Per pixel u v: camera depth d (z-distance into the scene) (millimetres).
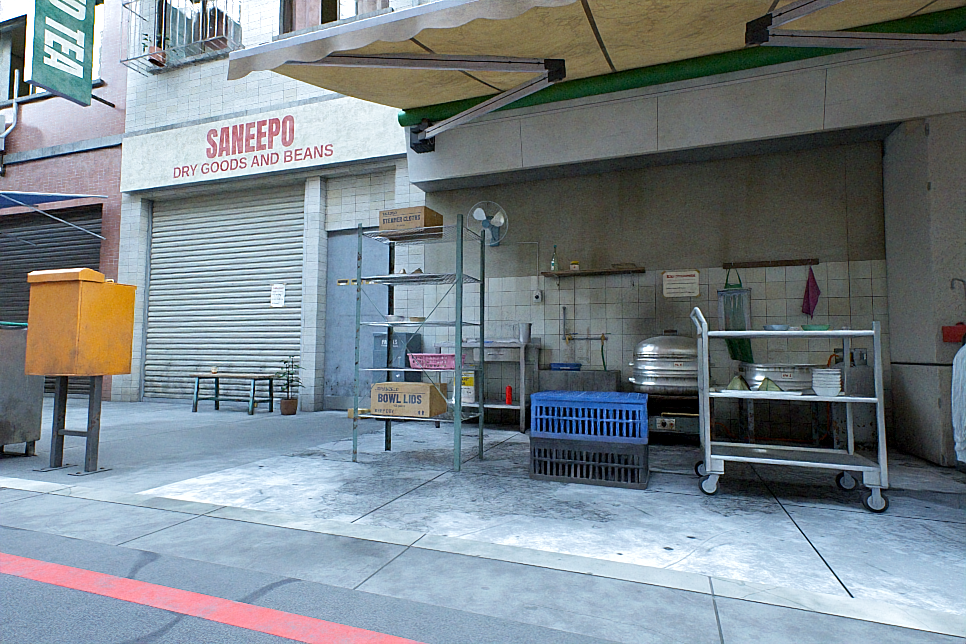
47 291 3011
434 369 3281
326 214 6337
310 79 3614
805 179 4446
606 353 4925
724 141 4334
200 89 7016
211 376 5927
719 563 1760
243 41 6801
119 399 7166
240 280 6765
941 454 3434
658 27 3100
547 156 4843
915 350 3748
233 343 6739
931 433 3550
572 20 2968
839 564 1773
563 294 5106
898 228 3987
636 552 1844
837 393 2554
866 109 3981
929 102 3853
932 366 3521
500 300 5332
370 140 5863
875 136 4215
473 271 5458
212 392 6790
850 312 4273
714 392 2877
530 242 5251
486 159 5045
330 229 6302
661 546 1905
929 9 3614
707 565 1741
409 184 5798
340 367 6186
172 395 7030
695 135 4397
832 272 4333
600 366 4936
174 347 7076
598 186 5056
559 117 4741
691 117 4382
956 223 3479
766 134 4225
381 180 6094
